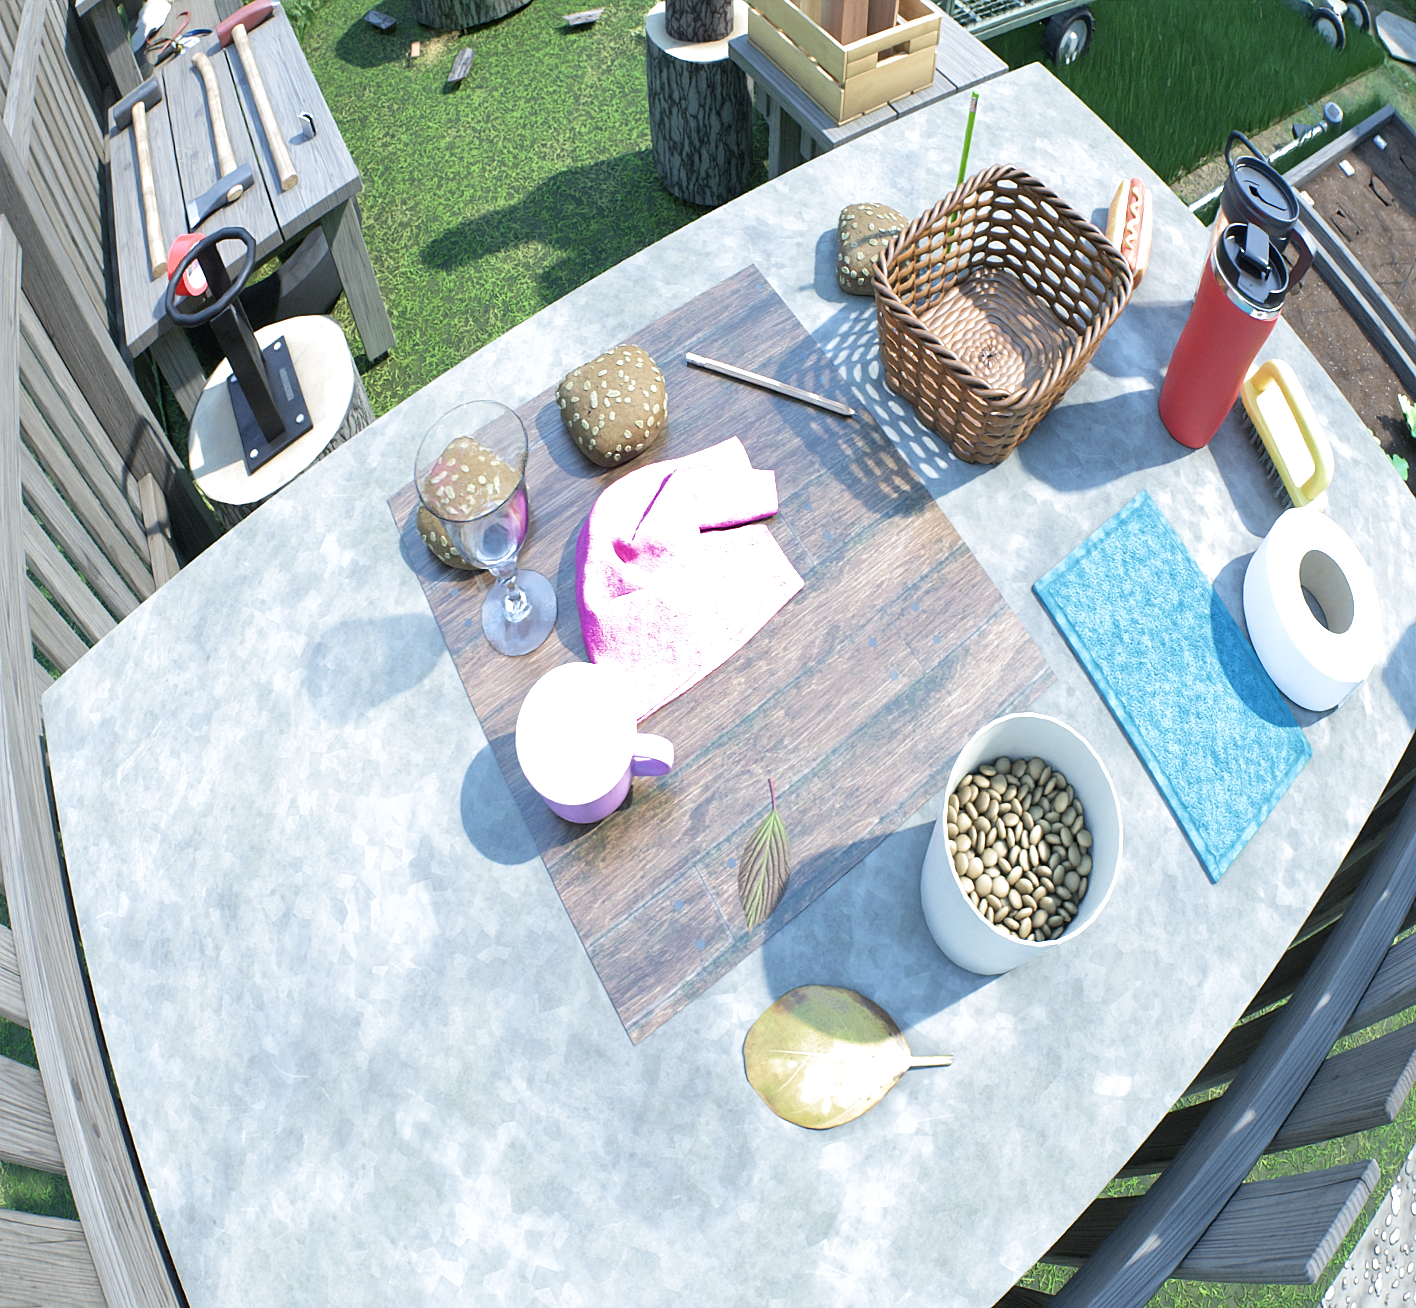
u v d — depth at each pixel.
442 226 2.456
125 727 0.745
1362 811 0.685
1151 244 0.963
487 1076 0.633
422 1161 0.606
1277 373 0.786
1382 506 0.818
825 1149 0.609
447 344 2.269
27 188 1.145
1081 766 0.600
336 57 2.906
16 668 0.798
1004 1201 0.586
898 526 0.807
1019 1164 0.596
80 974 0.704
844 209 0.929
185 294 1.631
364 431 0.866
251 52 2.018
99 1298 0.519
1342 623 0.728
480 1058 0.638
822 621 0.772
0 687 0.749
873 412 0.858
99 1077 0.654
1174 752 0.714
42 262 1.225
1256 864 0.674
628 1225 0.590
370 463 0.850
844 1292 0.567
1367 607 0.707
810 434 0.847
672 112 2.202
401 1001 0.654
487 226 2.444
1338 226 1.906
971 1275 0.566
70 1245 0.519
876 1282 0.569
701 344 0.893
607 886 0.689
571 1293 0.570
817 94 1.850
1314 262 1.836
